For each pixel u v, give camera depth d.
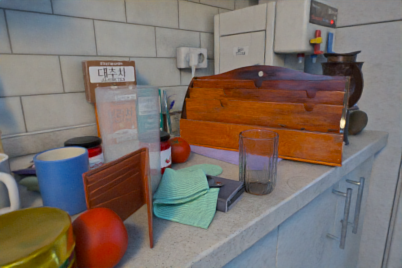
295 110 0.579
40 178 0.354
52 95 0.679
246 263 0.425
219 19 0.953
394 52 0.810
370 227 0.952
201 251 0.298
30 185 0.437
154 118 0.820
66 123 0.714
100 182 0.311
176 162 0.572
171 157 0.560
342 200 0.721
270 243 0.471
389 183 0.883
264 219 0.374
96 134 0.766
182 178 0.422
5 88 0.610
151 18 0.833
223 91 0.675
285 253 0.522
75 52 0.699
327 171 0.524
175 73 0.934
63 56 0.681
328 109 0.547
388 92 0.840
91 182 0.298
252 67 0.666
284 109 0.590
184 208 0.383
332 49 0.867
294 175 0.507
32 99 0.650
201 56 0.971
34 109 0.657
